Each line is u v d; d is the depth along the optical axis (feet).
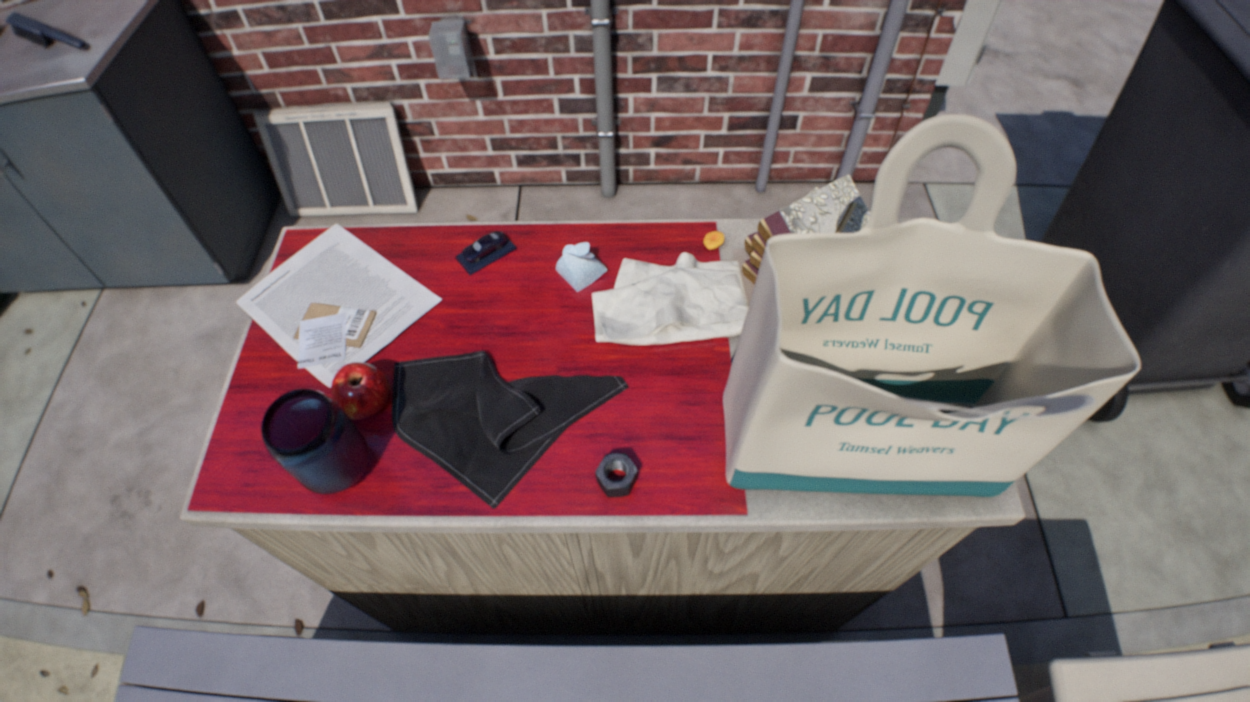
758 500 2.773
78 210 6.019
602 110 6.915
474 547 3.219
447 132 7.440
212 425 3.015
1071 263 2.184
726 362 3.144
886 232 2.254
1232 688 2.981
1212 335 5.300
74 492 5.952
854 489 2.708
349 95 7.002
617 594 4.037
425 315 3.334
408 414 2.968
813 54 6.609
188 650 3.368
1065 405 1.602
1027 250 2.192
